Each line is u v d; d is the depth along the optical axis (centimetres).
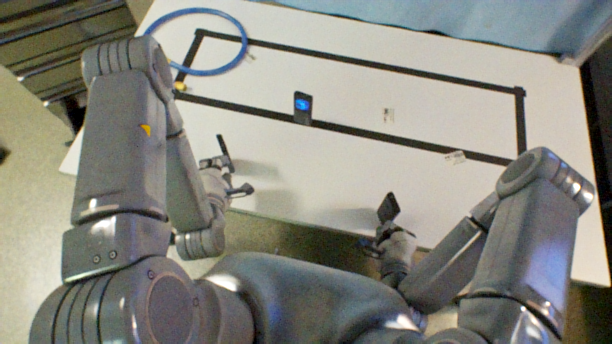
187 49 113.9
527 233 41.7
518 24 112.5
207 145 99.6
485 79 113.9
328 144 101.4
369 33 120.1
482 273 42.6
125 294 30.9
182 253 63.8
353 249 171.5
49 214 172.4
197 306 39.2
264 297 50.6
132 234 35.0
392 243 72.1
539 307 35.5
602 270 89.5
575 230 45.1
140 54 46.8
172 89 53.7
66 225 170.5
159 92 49.1
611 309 164.8
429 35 120.9
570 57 115.8
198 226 63.2
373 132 103.7
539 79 114.8
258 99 106.9
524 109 109.5
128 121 42.1
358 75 112.4
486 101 110.2
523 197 47.4
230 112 104.5
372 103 108.0
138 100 43.9
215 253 64.3
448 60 116.6
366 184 96.7
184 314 36.1
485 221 55.1
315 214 92.5
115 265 33.6
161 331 32.4
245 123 103.2
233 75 110.3
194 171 61.5
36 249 165.2
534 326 34.4
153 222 38.1
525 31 114.1
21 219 170.8
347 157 99.9
